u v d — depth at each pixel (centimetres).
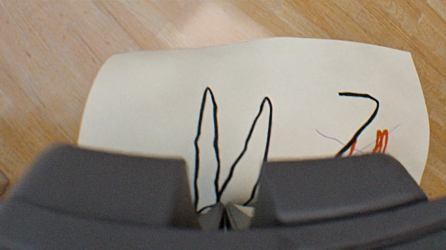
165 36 17.0
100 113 10.0
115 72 11.6
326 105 15.1
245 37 18.8
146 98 11.4
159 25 17.0
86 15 15.4
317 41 18.7
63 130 13.0
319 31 20.8
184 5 18.0
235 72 14.7
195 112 12.2
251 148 12.4
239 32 18.8
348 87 16.6
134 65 12.6
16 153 11.2
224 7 18.9
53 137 12.6
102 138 9.6
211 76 13.9
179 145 11.1
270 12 19.9
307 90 15.3
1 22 12.8
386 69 19.7
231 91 13.7
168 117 11.5
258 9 19.7
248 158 12.1
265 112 13.6
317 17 21.0
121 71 11.8
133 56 13.6
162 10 17.4
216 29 18.3
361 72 18.0
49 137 12.5
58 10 14.7
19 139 11.5
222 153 11.8
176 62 13.9
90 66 14.7
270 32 19.5
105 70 11.5
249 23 19.2
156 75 12.6
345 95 16.0
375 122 15.9
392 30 23.0
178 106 12.0
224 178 11.5
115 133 10.0
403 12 23.9
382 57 20.4
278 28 19.8
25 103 12.4
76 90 14.0
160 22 17.1
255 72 15.1
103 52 15.3
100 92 10.5
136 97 11.2
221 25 18.5
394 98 18.3
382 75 19.0
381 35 22.5
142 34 16.5
